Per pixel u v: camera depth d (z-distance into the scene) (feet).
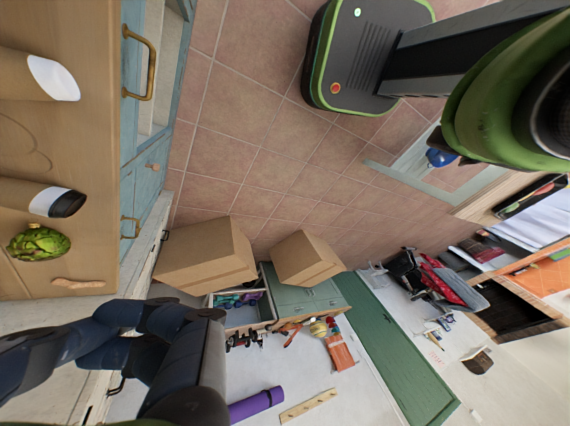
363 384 5.765
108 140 0.897
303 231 6.268
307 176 4.735
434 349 8.193
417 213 7.993
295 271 5.486
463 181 7.075
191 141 3.363
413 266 10.215
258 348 5.512
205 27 2.397
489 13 1.630
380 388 5.857
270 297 5.979
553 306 9.899
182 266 3.674
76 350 0.250
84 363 0.269
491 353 9.462
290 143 3.929
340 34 2.246
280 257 6.174
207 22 2.371
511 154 0.263
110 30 0.660
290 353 5.735
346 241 8.088
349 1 2.057
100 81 0.744
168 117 2.785
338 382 5.542
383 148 4.747
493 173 2.729
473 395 6.926
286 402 4.679
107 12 0.630
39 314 1.532
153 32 1.609
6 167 0.864
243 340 4.793
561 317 8.976
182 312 0.280
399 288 11.528
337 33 2.231
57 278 1.447
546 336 9.195
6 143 0.803
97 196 1.082
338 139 4.183
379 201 6.494
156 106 2.648
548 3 1.346
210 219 4.903
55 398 1.217
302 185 4.918
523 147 0.254
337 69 2.510
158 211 3.220
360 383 5.757
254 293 6.263
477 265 11.800
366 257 10.235
